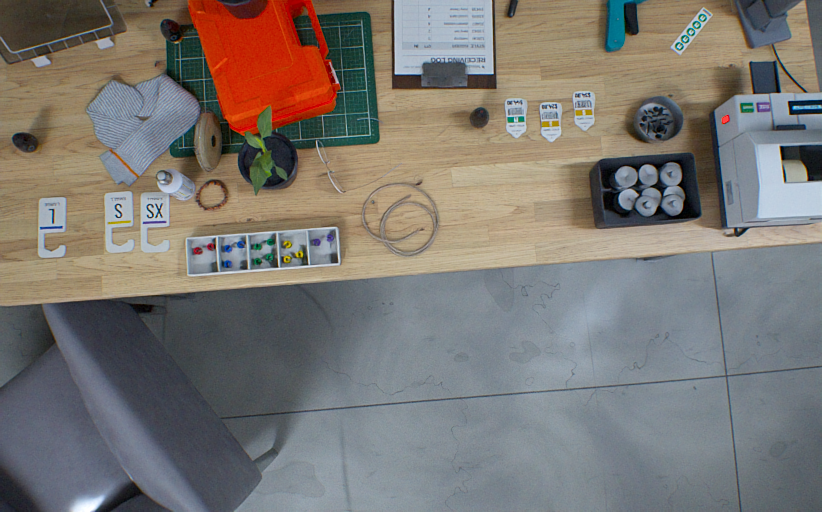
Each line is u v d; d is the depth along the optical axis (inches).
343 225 50.62
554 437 83.96
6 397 65.38
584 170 51.44
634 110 52.03
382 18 52.45
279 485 82.70
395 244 50.54
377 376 84.36
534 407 84.32
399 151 51.33
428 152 51.36
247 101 46.16
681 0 53.11
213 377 83.97
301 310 85.08
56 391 64.73
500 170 51.31
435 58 52.03
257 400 83.76
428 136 51.50
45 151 50.80
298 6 49.78
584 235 50.89
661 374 85.07
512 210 50.99
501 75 52.13
